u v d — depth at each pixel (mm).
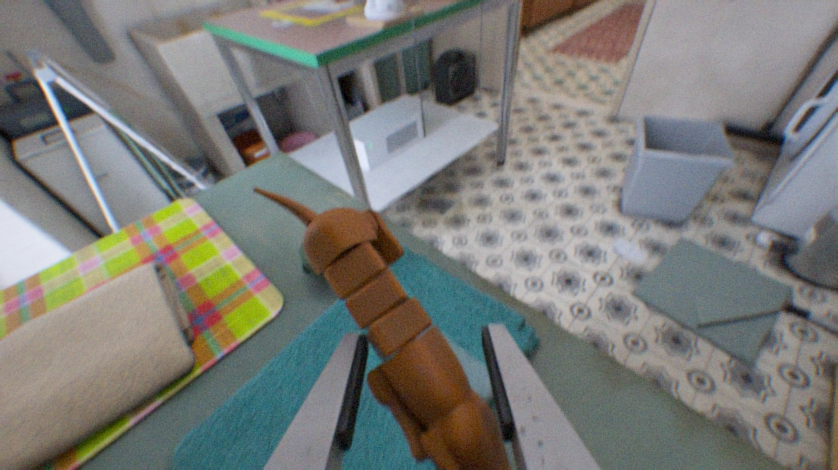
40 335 285
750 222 1495
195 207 458
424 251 362
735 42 1650
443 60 2460
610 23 3632
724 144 1336
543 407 75
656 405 237
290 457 70
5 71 1470
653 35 1855
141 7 1683
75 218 1506
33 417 242
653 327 1200
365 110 2579
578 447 67
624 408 237
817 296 1220
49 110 1470
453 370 91
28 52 1185
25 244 1084
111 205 1582
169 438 254
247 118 2143
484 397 229
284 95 2288
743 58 1663
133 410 269
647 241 1478
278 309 324
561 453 66
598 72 2782
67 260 407
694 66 1809
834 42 1443
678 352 1130
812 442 925
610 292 1317
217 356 295
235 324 317
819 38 1465
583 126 2208
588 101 2443
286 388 250
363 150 1596
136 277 323
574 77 2761
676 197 1430
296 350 270
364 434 224
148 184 1651
